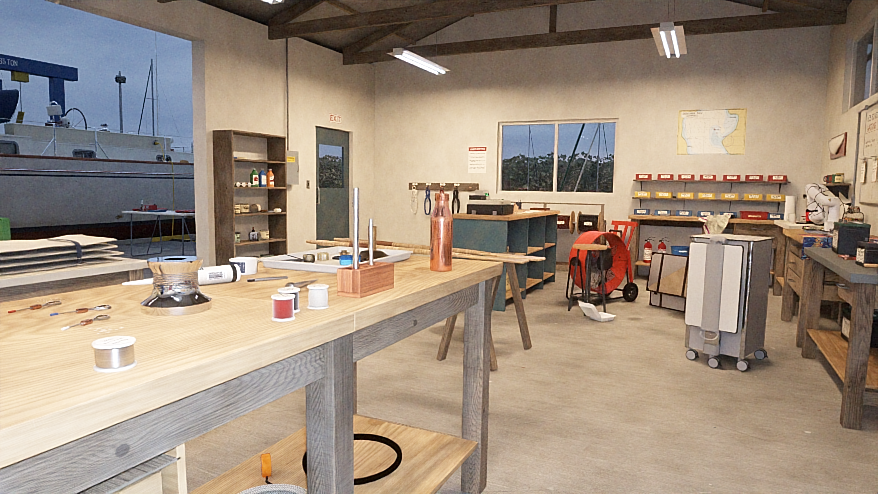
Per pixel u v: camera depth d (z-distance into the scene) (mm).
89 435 766
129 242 10981
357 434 2155
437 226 1865
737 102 7261
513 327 4859
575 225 8303
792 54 6947
